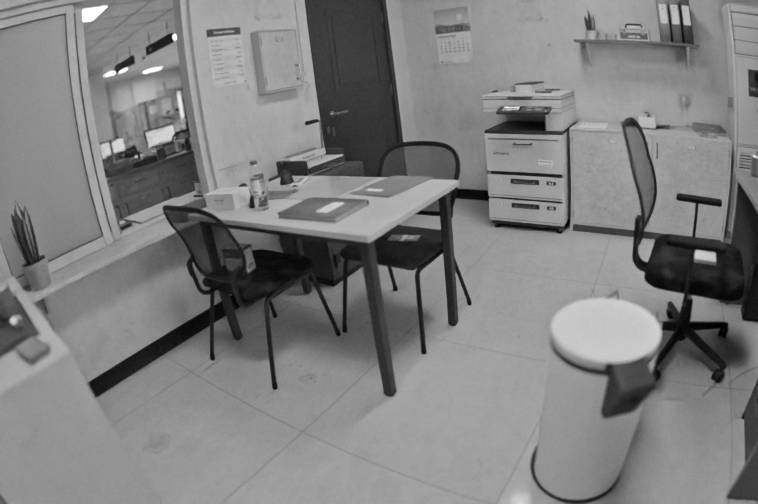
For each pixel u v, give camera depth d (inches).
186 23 82.52
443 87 153.88
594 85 125.02
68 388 29.94
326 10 117.68
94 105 308.23
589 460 41.25
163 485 52.26
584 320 42.36
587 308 44.40
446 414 64.61
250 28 96.79
